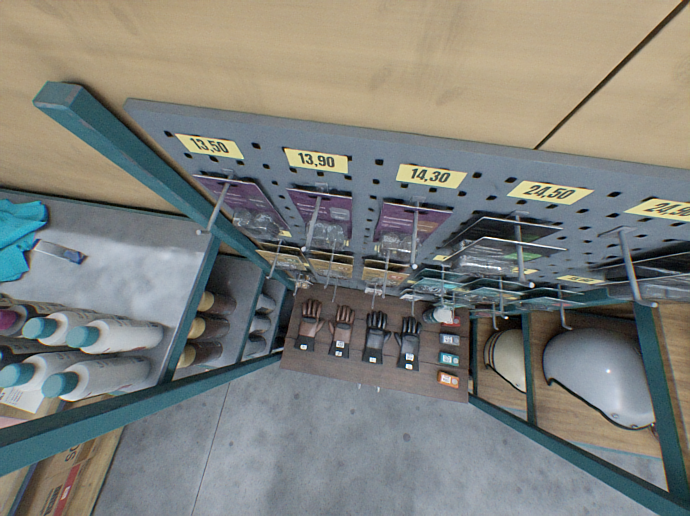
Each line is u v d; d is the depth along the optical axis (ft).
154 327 1.549
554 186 0.869
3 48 0.771
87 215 1.907
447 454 5.628
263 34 0.608
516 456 5.605
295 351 3.601
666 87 0.568
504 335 3.359
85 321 1.349
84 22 0.653
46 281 1.742
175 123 0.895
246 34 0.614
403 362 3.470
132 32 0.657
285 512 5.318
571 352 2.225
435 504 5.342
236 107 0.841
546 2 0.469
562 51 0.538
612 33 0.495
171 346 1.609
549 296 2.035
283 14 0.561
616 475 1.562
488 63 0.585
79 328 1.176
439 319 3.133
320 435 5.764
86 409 1.067
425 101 0.704
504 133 0.759
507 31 0.521
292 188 1.193
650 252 1.192
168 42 0.667
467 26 0.525
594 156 0.783
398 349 3.599
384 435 5.755
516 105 0.670
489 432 5.757
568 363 2.213
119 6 0.602
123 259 1.790
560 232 1.159
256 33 0.608
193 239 1.836
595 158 0.780
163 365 1.565
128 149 1.004
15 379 1.110
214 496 5.415
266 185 1.208
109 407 1.123
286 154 0.956
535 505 5.322
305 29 0.582
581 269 1.532
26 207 1.898
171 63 0.725
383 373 3.499
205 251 1.807
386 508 5.327
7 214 1.871
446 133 0.796
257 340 3.373
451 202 1.077
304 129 0.825
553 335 2.654
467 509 5.311
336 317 3.679
